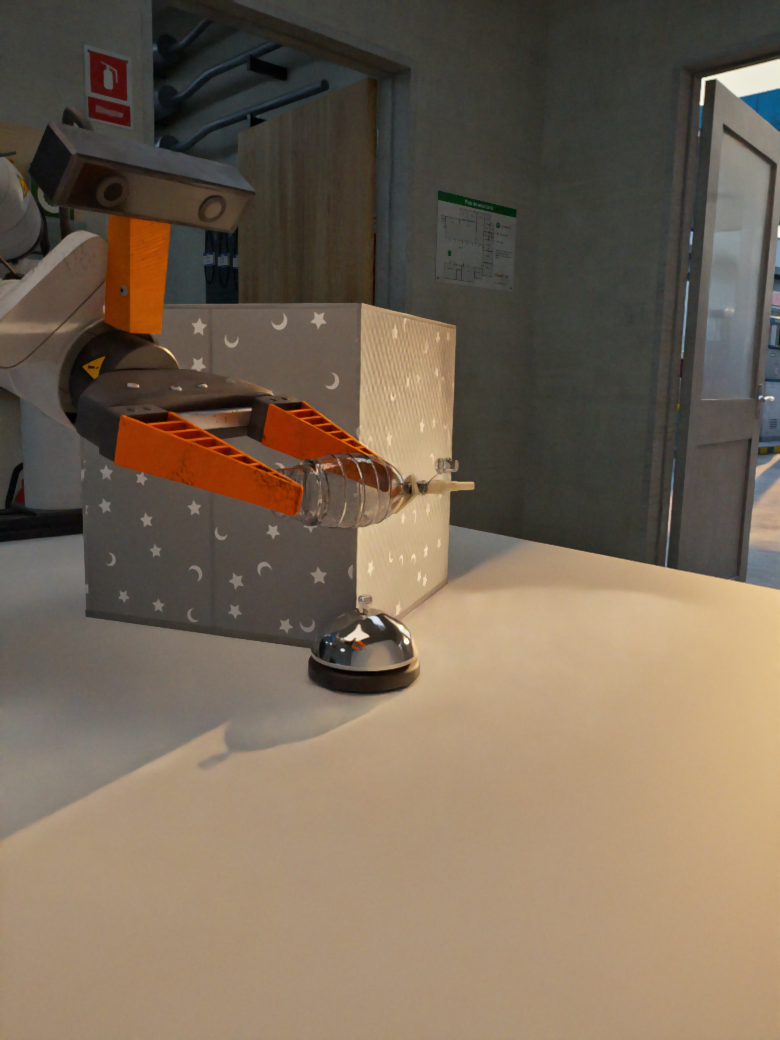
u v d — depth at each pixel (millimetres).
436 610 830
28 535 1125
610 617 820
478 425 3168
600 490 3162
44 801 445
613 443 3103
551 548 1151
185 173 453
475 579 962
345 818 435
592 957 335
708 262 3014
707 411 3192
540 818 440
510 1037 293
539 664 679
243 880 380
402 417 755
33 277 442
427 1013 303
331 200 3011
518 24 3028
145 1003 305
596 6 2989
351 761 500
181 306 700
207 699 590
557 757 512
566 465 3262
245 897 368
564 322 3208
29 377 482
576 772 493
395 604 777
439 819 437
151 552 745
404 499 445
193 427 414
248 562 713
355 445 466
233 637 729
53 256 448
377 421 698
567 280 3181
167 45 4830
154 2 4962
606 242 3047
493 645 725
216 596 729
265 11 2332
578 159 3099
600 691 623
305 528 690
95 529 762
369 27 2581
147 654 680
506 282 3165
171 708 572
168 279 5296
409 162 2763
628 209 2972
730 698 615
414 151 2771
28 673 631
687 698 613
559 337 3231
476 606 848
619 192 2992
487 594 896
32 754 499
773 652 724
